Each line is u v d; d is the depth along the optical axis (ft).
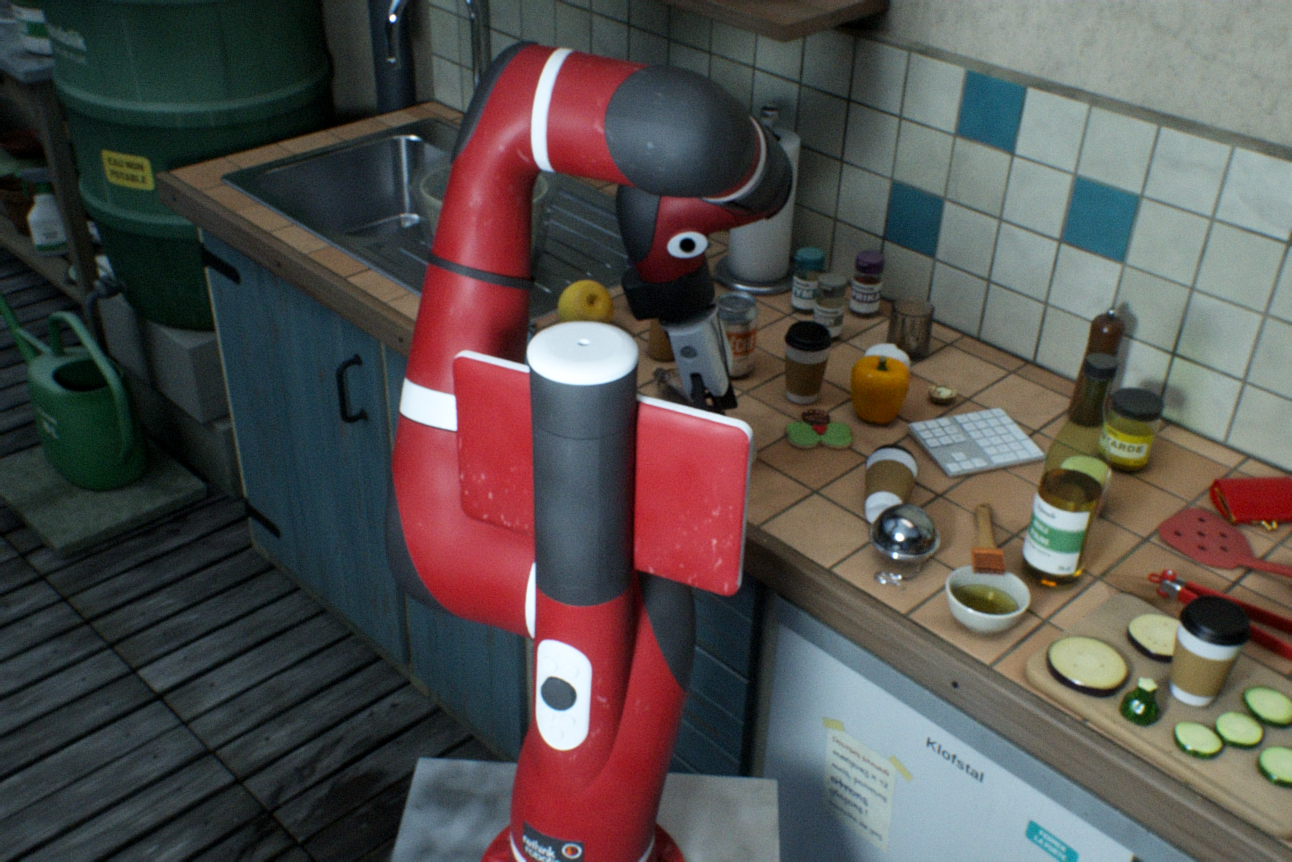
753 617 5.915
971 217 6.683
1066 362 6.600
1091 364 4.826
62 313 9.997
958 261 6.835
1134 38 5.878
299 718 8.698
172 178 8.294
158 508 10.321
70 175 10.740
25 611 9.476
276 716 8.748
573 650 3.666
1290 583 5.370
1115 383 6.450
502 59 3.876
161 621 9.461
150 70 8.913
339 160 8.740
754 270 7.272
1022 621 5.130
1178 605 5.237
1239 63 5.609
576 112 3.778
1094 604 5.225
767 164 4.264
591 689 3.727
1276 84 5.538
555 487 3.399
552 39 8.424
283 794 8.178
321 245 7.616
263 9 9.012
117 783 8.223
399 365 7.331
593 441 3.308
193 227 9.482
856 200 7.159
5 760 8.360
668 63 7.787
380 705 8.803
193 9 8.755
